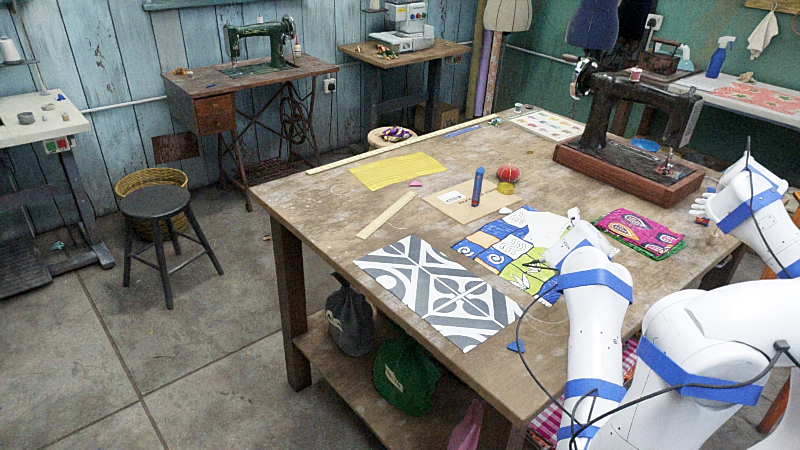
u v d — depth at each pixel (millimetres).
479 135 1990
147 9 2633
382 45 3256
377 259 1291
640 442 609
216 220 3000
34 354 2111
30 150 2608
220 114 2698
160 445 1791
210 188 3312
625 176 1628
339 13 3388
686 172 1635
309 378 2005
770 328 533
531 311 1153
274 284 2537
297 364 1921
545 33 3927
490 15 3619
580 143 1788
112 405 1920
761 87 2868
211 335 2235
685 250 1381
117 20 2602
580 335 810
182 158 3133
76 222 2904
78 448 1771
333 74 3567
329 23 3375
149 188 2378
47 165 2686
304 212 1469
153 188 2380
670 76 2977
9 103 2349
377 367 1638
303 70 2949
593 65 1756
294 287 1735
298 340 1835
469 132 2011
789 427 694
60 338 2189
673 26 3232
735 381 551
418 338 1095
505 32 3711
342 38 3486
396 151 1838
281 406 1944
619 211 1510
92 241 2664
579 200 1589
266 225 2976
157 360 2107
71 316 2301
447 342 1064
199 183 3279
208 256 2708
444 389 1678
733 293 562
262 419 1894
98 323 2271
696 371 542
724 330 545
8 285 2355
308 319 1926
